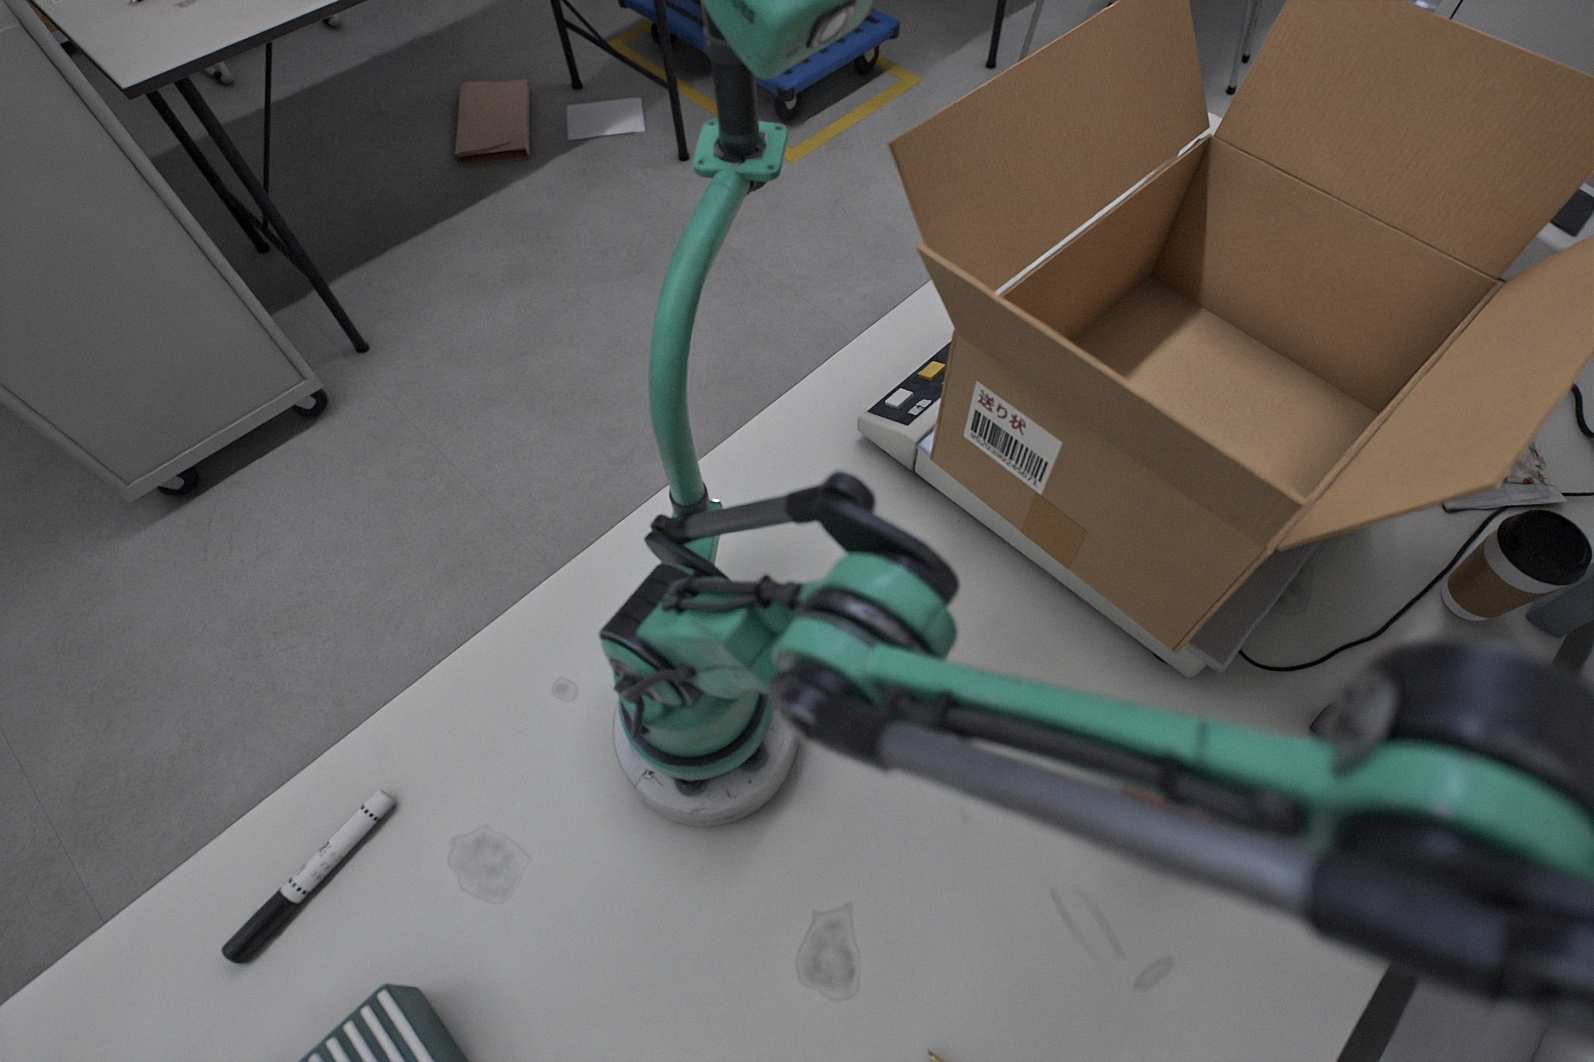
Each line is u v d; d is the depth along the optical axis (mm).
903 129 2436
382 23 2730
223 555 1689
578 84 2523
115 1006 583
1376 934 154
